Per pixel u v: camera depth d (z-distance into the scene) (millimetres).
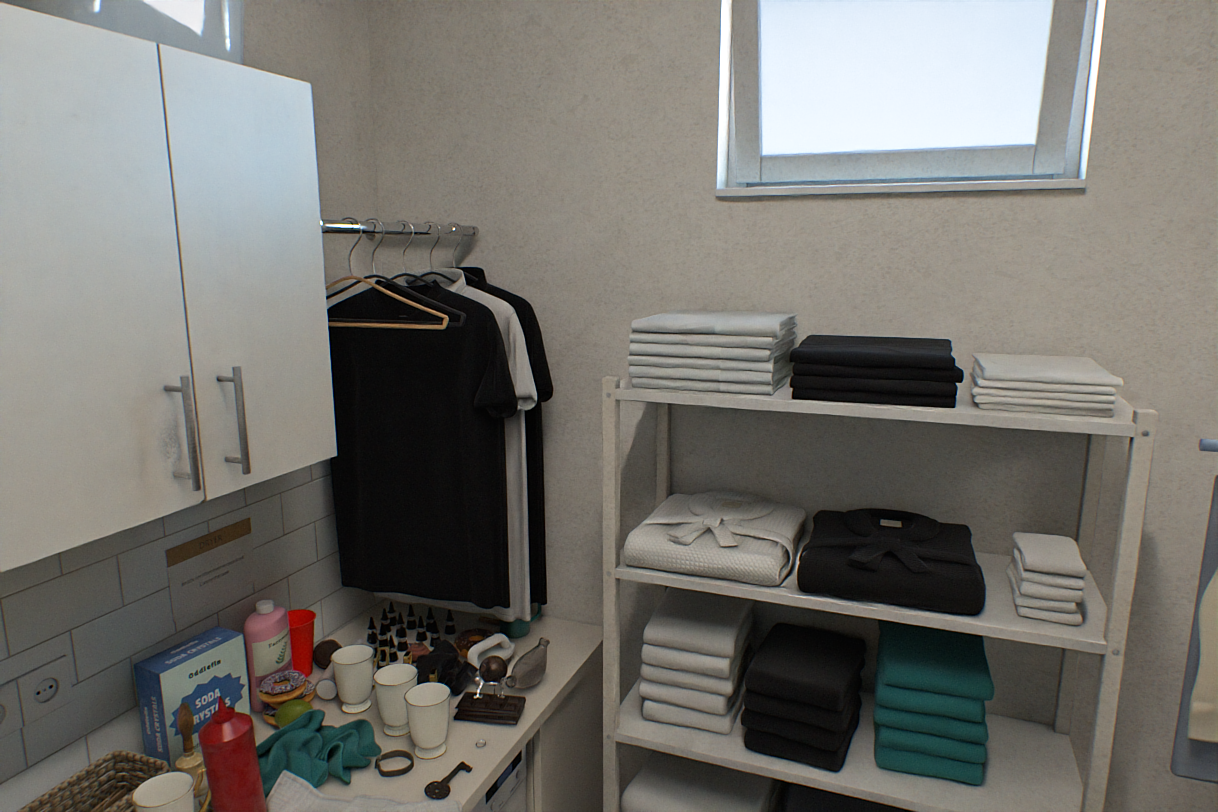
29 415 985
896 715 1532
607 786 1707
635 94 1785
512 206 1944
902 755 1538
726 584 1528
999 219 1571
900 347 1455
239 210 1258
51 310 1001
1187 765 1336
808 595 1480
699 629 1668
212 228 1214
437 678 1595
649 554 1575
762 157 1743
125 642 1490
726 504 1782
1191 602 1574
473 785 1450
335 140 1919
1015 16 1495
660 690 1697
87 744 1435
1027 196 1547
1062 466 1612
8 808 1315
